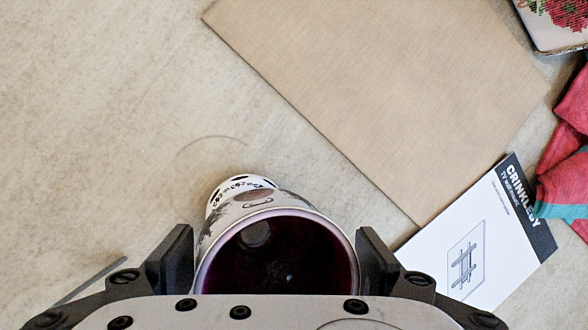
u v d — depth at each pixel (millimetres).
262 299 83
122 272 109
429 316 78
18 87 221
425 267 311
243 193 173
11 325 233
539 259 352
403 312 79
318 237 183
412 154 298
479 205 320
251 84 260
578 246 369
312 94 269
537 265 353
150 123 244
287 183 275
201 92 251
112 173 240
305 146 276
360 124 282
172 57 243
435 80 297
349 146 281
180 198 254
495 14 307
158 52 241
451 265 319
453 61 300
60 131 229
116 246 246
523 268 347
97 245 242
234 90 257
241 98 259
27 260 231
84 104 231
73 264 239
